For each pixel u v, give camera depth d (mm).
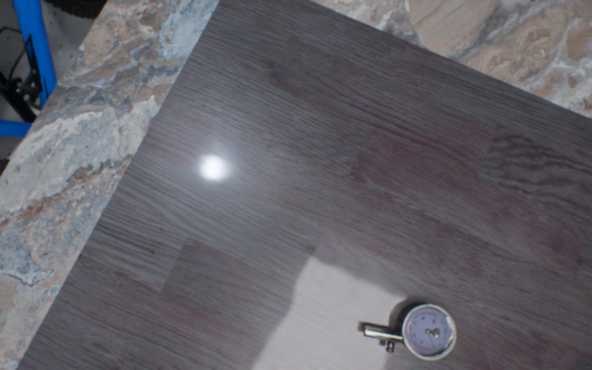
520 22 516
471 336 447
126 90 493
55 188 470
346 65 502
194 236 462
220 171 476
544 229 469
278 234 464
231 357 439
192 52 502
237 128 485
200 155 479
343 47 506
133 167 475
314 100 493
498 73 503
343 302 451
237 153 480
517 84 501
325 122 488
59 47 1354
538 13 519
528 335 448
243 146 482
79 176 473
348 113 491
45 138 480
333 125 488
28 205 466
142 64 499
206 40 505
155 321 445
